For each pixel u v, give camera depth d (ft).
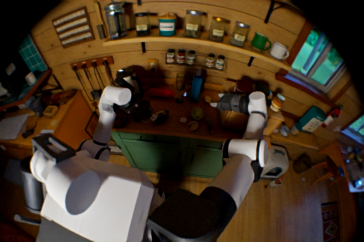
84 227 0.660
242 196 0.940
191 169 4.457
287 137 3.086
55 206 0.691
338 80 1.826
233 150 1.247
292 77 2.353
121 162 5.503
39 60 2.040
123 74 2.292
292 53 1.734
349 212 3.811
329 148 3.973
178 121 2.727
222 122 2.629
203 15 1.617
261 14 1.316
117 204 0.747
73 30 1.667
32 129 2.614
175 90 3.131
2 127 2.811
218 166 4.025
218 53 2.325
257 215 4.757
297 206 4.851
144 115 2.179
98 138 1.657
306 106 2.875
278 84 2.614
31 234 3.789
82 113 3.811
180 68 2.820
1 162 5.096
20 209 4.164
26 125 2.810
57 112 2.968
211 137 2.611
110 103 1.739
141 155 3.887
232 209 0.829
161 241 0.831
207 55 2.418
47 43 1.766
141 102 1.996
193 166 4.216
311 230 4.307
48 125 2.778
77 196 0.467
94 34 1.914
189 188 5.176
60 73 2.715
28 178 0.722
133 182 0.817
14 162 5.151
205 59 2.482
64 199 0.399
